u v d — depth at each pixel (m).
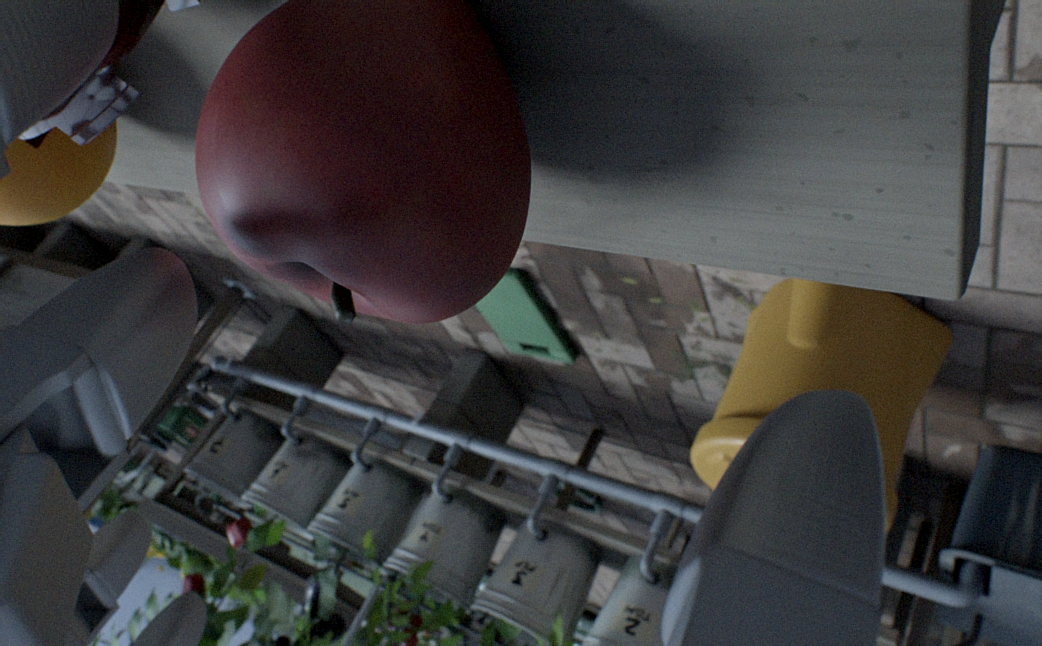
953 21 0.122
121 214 3.291
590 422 2.749
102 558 0.316
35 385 0.116
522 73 0.176
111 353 0.127
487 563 2.428
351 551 2.740
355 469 2.645
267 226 0.145
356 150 0.138
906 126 0.142
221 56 0.229
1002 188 1.207
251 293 3.328
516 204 0.160
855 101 0.142
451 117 0.144
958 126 0.137
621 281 1.918
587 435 2.822
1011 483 1.678
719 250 0.195
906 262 0.169
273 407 2.916
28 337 0.122
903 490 1.998
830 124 0.149
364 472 2.607
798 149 0.157
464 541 2.363
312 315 3.205
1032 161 1.142
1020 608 1.677
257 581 2.691
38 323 0.126
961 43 0.125
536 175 0.205
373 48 0.142
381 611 2.395
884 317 1.458
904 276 0.172
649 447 2.686
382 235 0.142
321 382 3.351
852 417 0.086
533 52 0.170
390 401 3.691
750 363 1.512
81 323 0.128
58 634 0.108
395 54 0.143
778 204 0.172
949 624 1.933
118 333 0.129
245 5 0.204
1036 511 1.628
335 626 2.428
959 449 1.828
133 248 3.365
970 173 0.146
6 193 0.242
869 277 0.178
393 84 0.140
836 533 0.073
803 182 0.164
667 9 0.145
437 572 2.307
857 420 0.085
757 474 0.079
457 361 2.692
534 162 0.201
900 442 1.419
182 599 0.366
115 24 0.114
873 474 0.079
